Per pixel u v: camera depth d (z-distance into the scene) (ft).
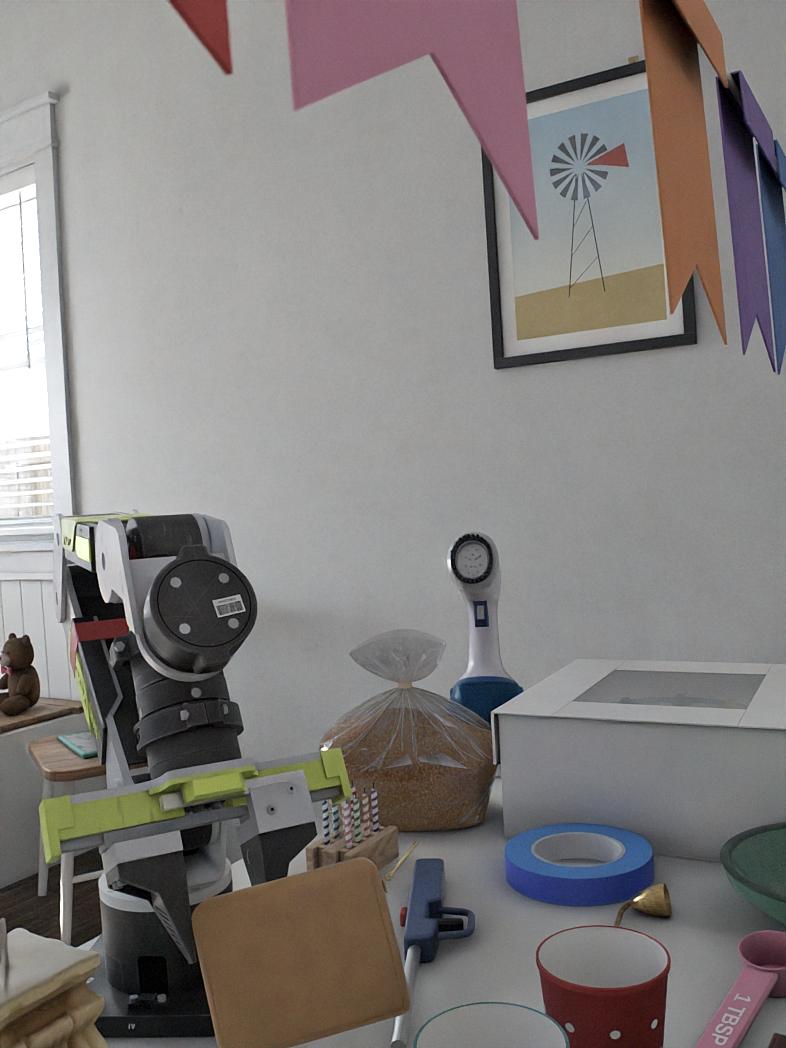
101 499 9.855
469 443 7.601
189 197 9.007
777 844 2.504
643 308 6.775
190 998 2.028
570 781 2.922
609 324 6.912
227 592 1.764
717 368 6.565
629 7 6.728
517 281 7.269
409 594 7.969
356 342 8.107
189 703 1.798
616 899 2.496
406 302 7.831
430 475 7.802
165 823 1.761
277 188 8.457
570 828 2.864
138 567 1.855
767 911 2.143
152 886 1.681
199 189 8.936
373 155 7.919
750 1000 1.875
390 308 7.914
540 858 2.643
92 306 9.778
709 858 2.732
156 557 1.969
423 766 3.109
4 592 10.634
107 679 2.336
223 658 1.699
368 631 8.204
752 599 6.526
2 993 1.075
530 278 7.212
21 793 9.113
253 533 8.811
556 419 7.207
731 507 6.568
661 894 2.374
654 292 6.727
